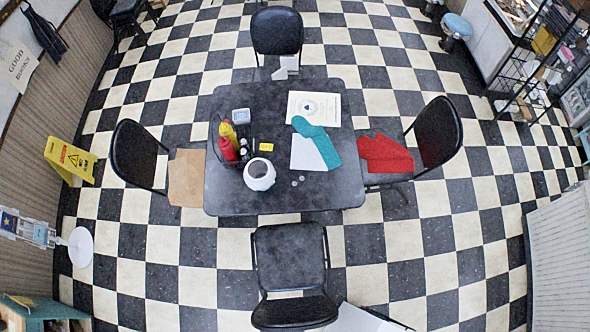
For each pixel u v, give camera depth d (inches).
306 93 57.86
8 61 41.66
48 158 61.37
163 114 92.22
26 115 55.89
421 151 59.86
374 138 65.49
